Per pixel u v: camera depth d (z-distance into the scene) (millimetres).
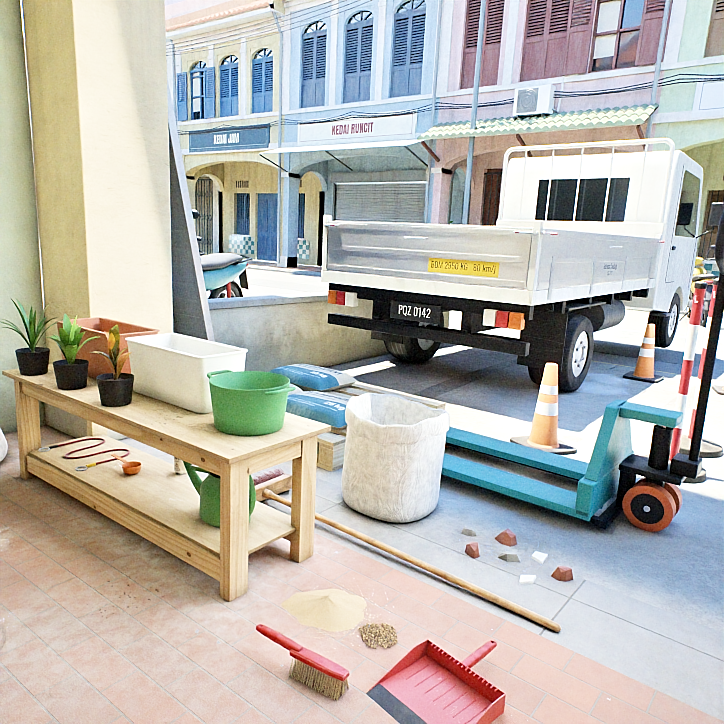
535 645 1675
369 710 1420
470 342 3907
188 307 3579
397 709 1421
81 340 2439
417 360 5249
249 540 1913
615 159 5941
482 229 3700
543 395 3202
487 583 1960
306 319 4707
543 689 1516
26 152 2975
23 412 2516
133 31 2831
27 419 2533
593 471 2336
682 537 2348
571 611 1838
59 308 3048
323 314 4853
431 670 1553
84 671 1504
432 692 1479
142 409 2064
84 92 2702
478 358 5670
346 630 1695
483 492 2660
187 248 3398
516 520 2410
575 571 2061
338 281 4456
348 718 1394
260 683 1486
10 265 2998
